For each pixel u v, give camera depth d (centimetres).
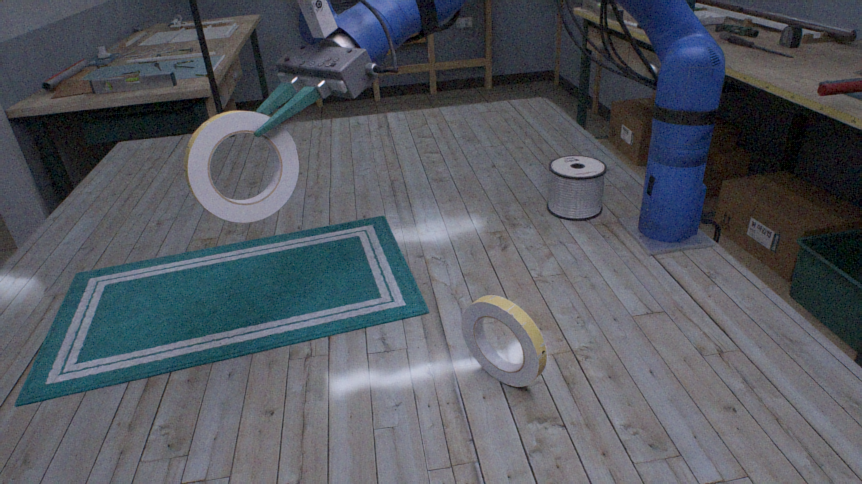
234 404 70.9
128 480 61.8
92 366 78.2
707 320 79.6
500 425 65.7
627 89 357.8
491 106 170.2
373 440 64.9
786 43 183.2
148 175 138.7
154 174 139.0
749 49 183.6
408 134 153.1
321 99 457.5
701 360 72.8
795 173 227.1
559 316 82.4
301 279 94.3
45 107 193.0
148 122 209.6
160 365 77.7
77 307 90.9
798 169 225.2
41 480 62.3
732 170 235.6
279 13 427.5
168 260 102.2
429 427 66.0
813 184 218.6
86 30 263.5
